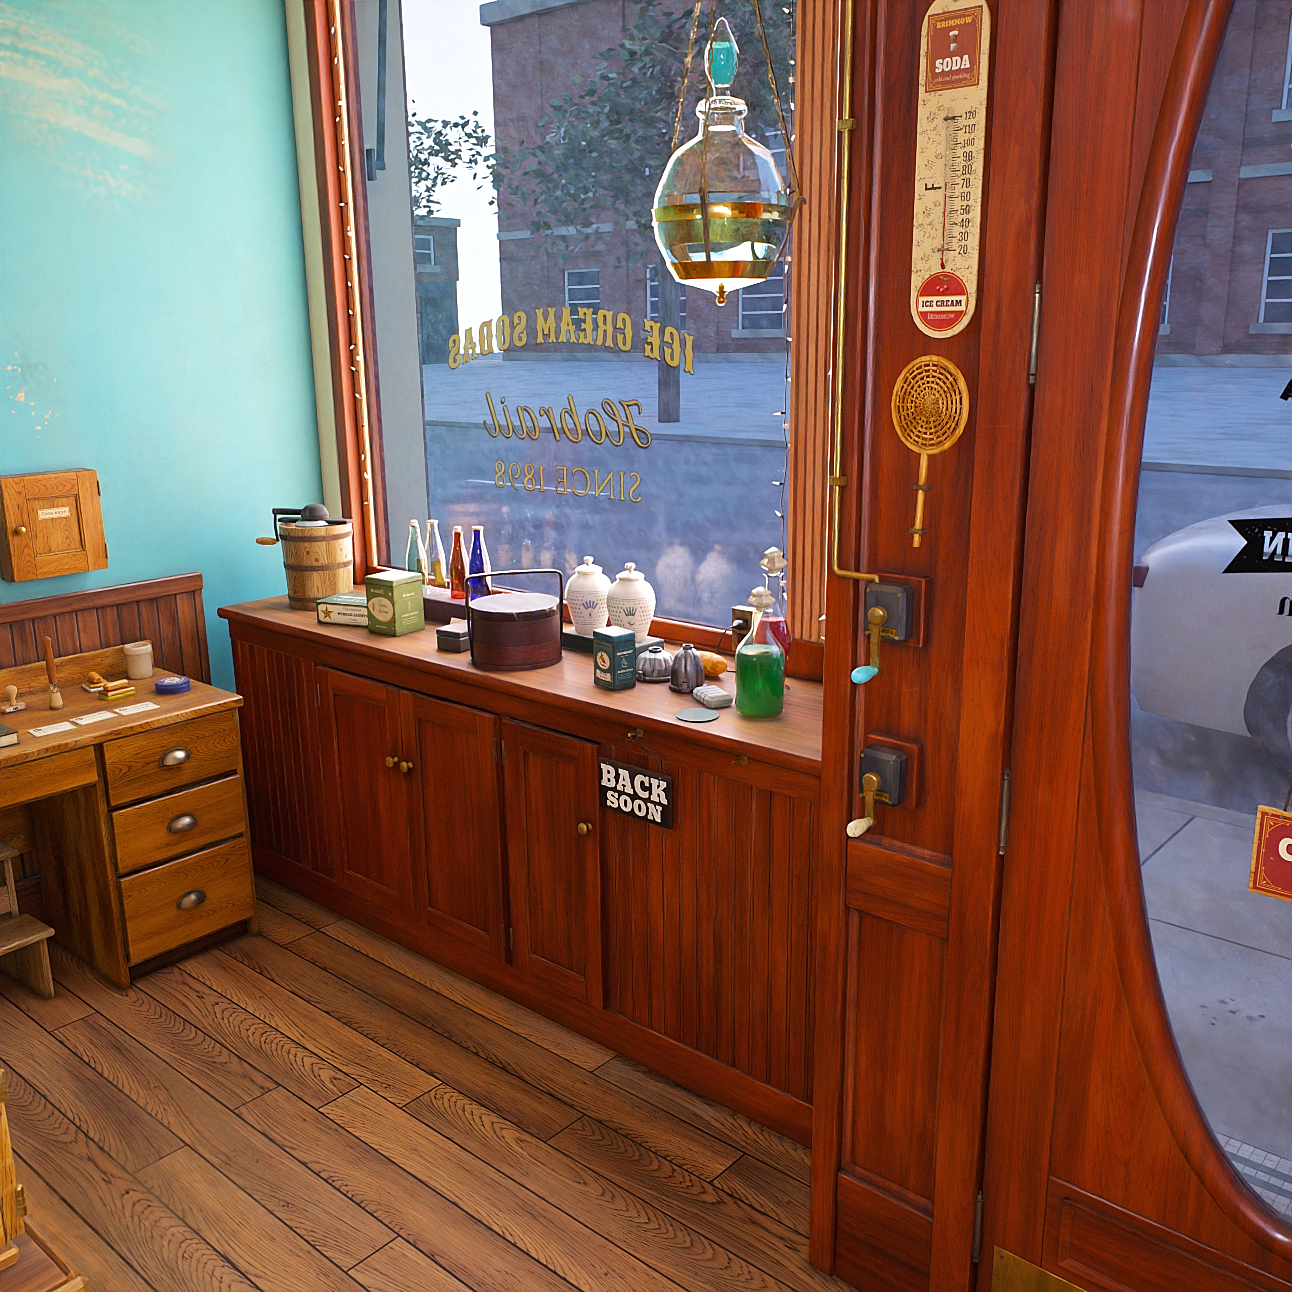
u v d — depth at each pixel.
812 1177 2.385
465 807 3.370
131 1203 2.642
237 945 3.752
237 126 3.908
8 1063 3.157
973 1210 2.154
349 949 3.724
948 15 1.754
